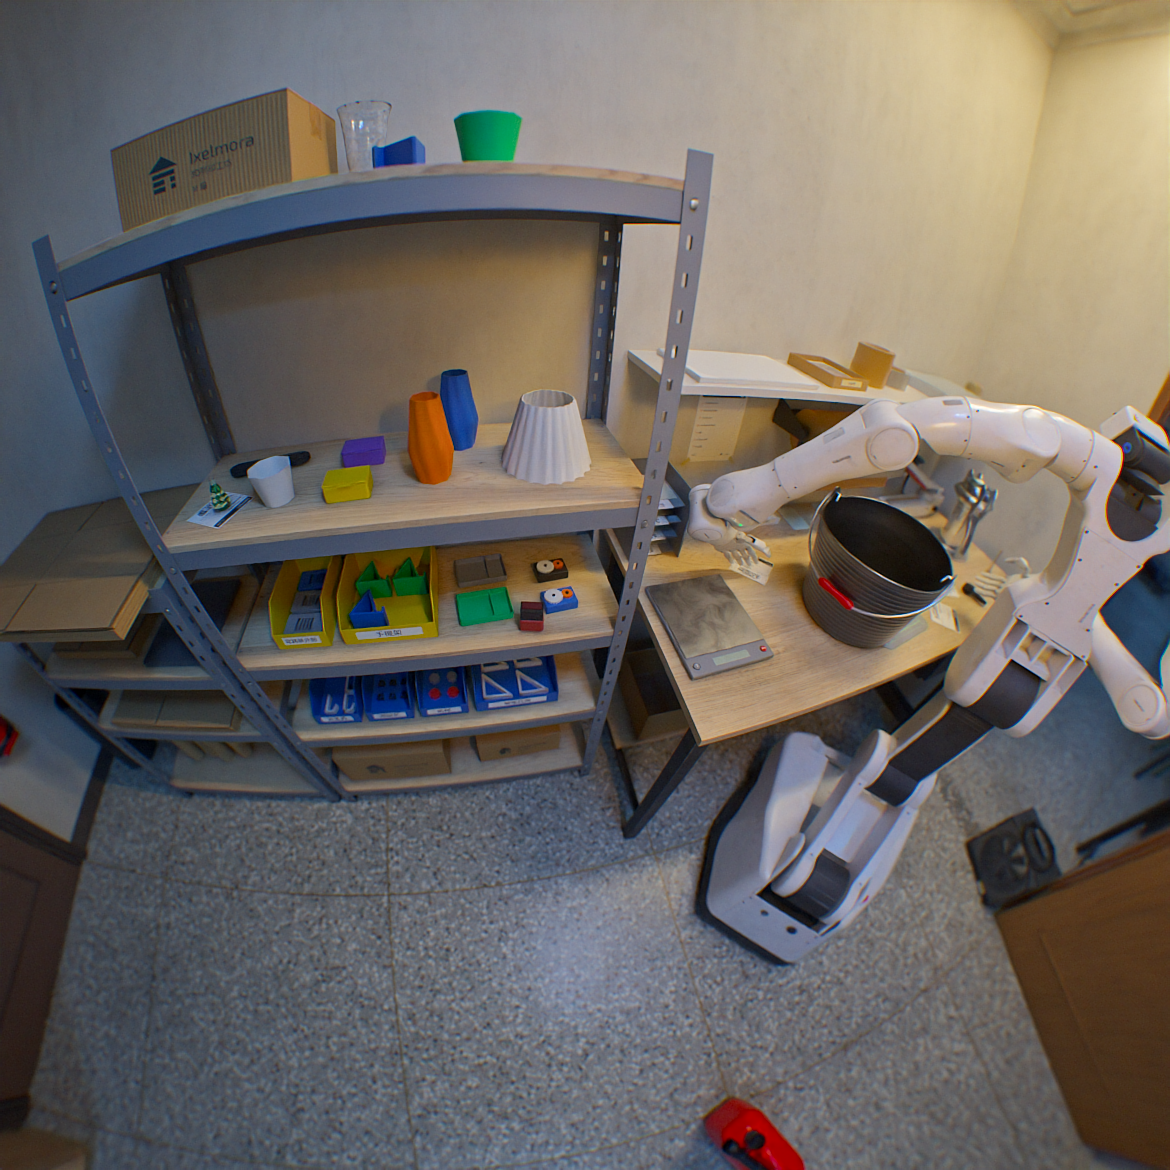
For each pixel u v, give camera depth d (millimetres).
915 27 387
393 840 1249
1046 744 1264
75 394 653
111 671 767
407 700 1138
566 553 1127
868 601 729
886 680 766
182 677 794
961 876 948
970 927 784
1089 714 1306
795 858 858
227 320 685
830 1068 575
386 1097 588
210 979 747
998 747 1333
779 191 695
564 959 974
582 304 820
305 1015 744
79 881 824
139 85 335
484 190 396
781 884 816
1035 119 467
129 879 913
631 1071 684
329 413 862
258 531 628
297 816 1267
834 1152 367
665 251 769
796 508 1258
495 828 1310
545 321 831
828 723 1586
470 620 921
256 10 325
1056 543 834
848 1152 355
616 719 1428
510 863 1217
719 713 723
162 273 556
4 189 322
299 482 745
